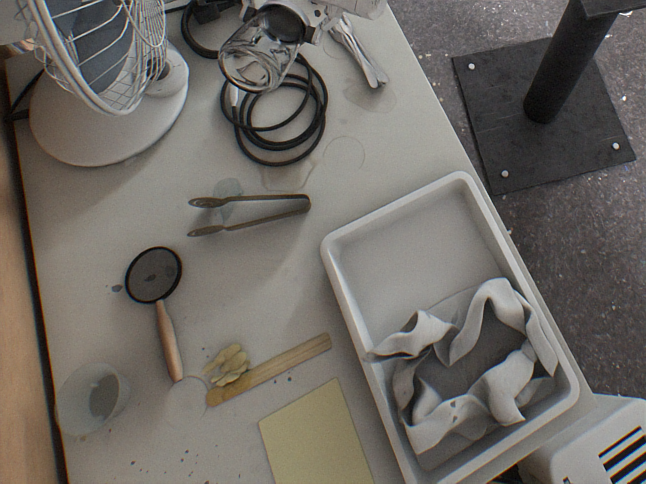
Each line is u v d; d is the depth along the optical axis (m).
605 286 1.608
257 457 0.669
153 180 0.817
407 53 0.948
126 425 0.675
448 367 0.724
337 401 0.701
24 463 0.606
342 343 0.733
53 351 0.706
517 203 1.705
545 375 0.714
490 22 2.013
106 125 0.820
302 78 0.906
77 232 0.776
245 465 0.665
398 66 0.935
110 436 0.669
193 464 0.662
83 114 0.821
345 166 0.847
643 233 1.688
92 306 0.733
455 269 0.785
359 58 0.923
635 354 1.528
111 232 0.779
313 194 0.824
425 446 0.642
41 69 0.888
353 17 0.975
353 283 0.767
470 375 0.722
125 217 0.790
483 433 0.664
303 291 0.760
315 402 0.699
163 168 0.826
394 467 0.674
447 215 0.820
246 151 0.841
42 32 0.516
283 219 0.804
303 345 0.728
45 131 0.819
